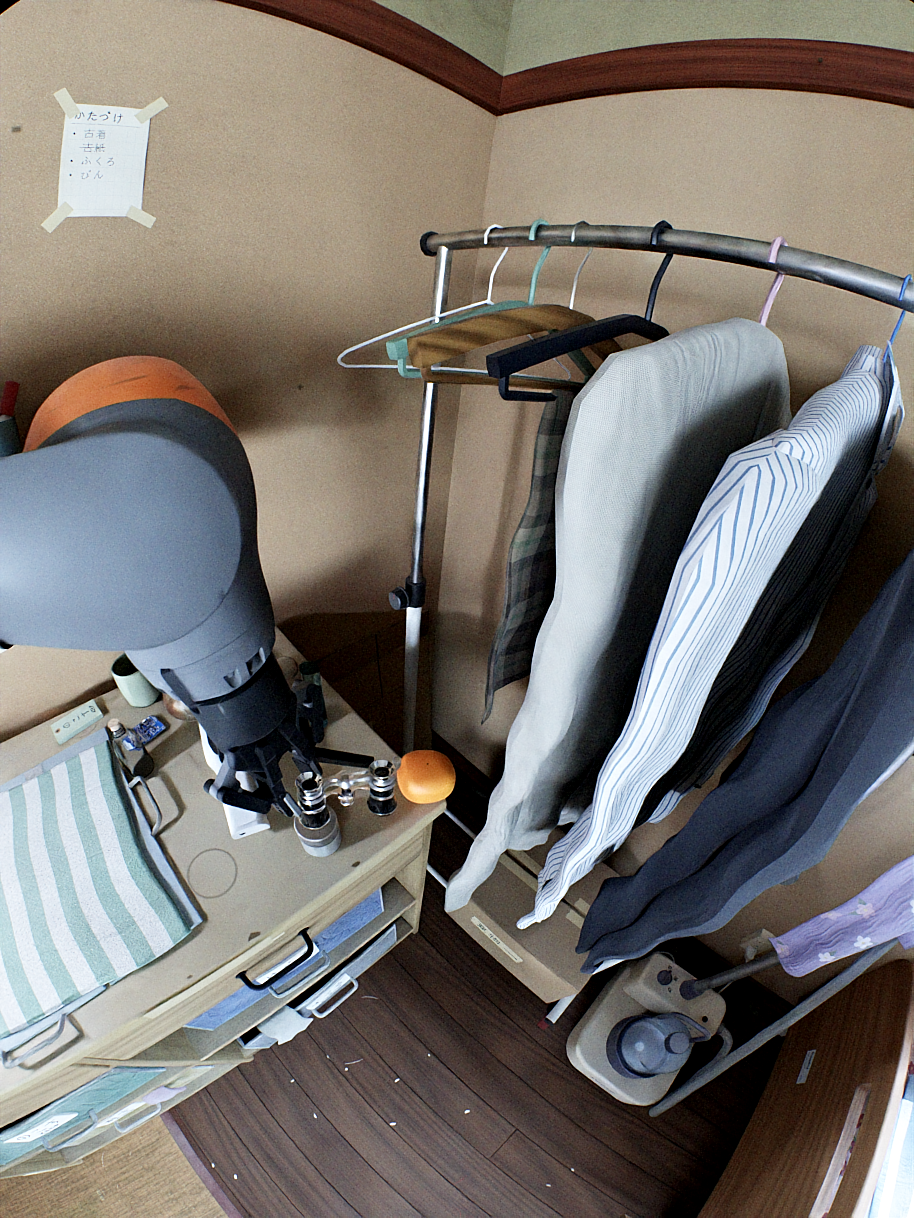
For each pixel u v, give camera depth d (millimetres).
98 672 577
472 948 992
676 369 198
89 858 363
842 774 147
